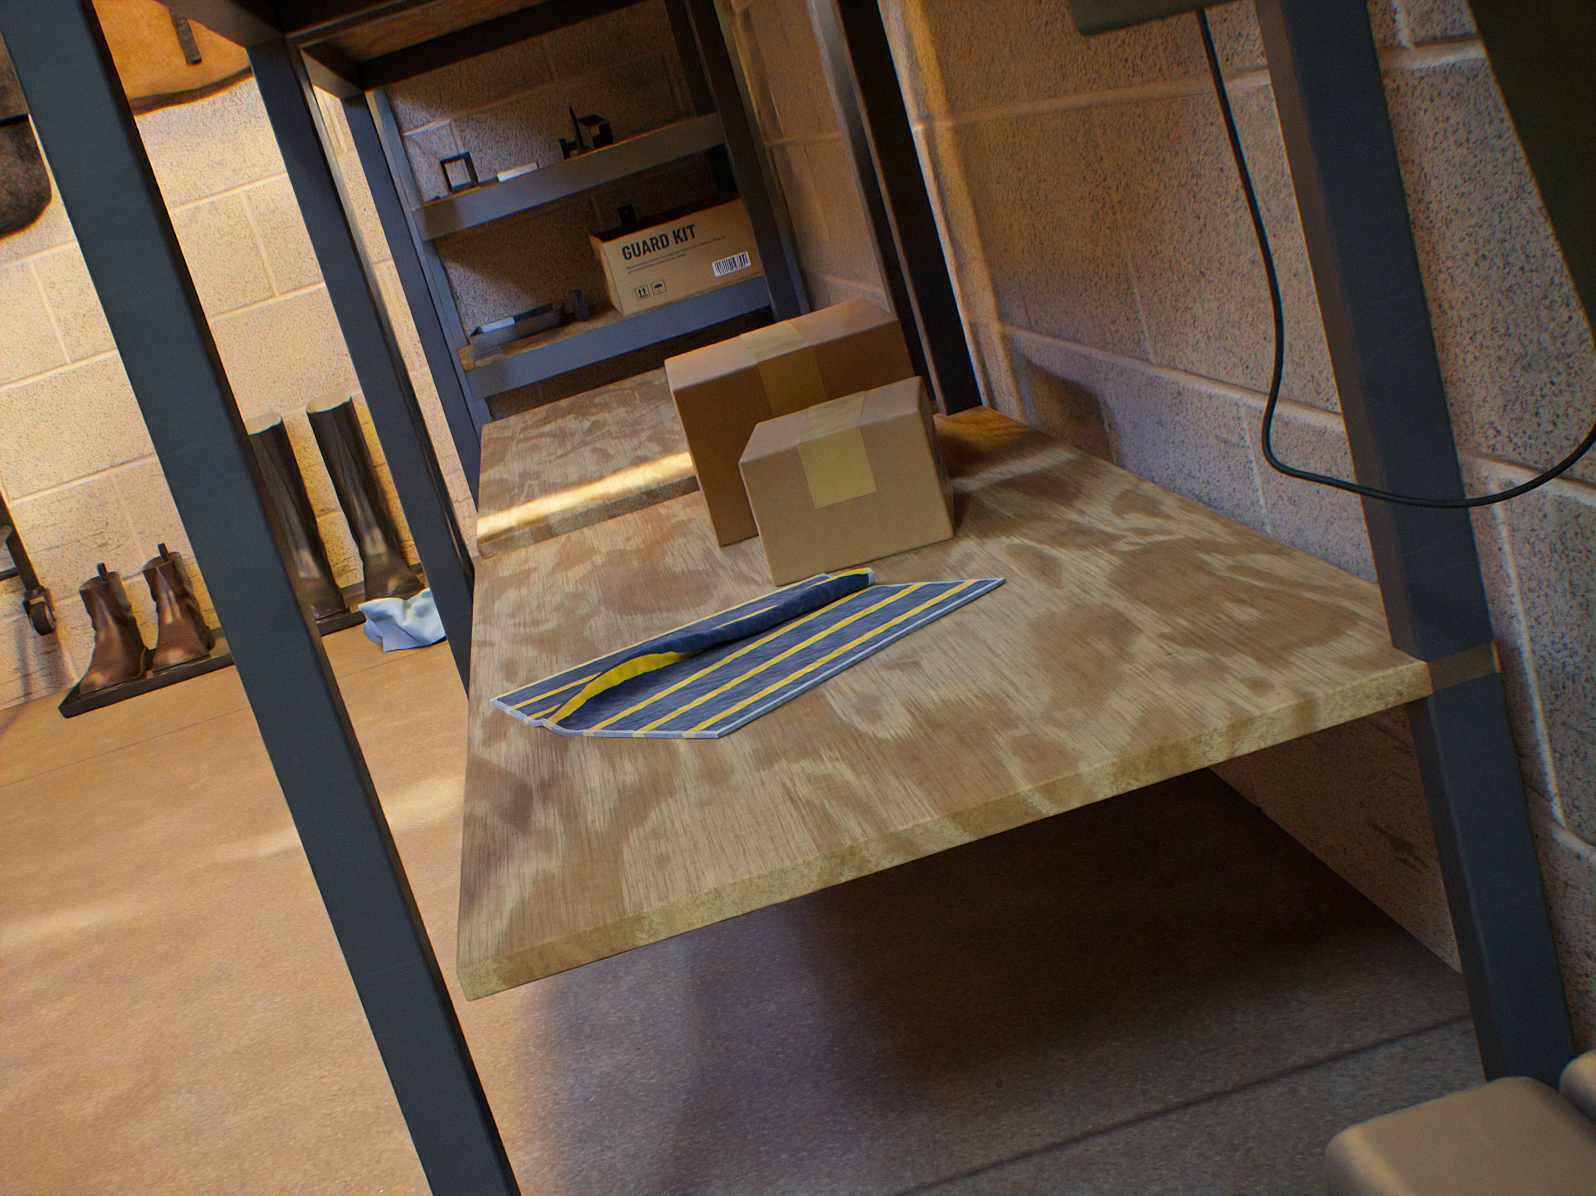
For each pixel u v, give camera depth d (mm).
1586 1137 335
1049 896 1797
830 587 1592
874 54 2146
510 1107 1729
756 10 3284
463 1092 1126
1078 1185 1347
